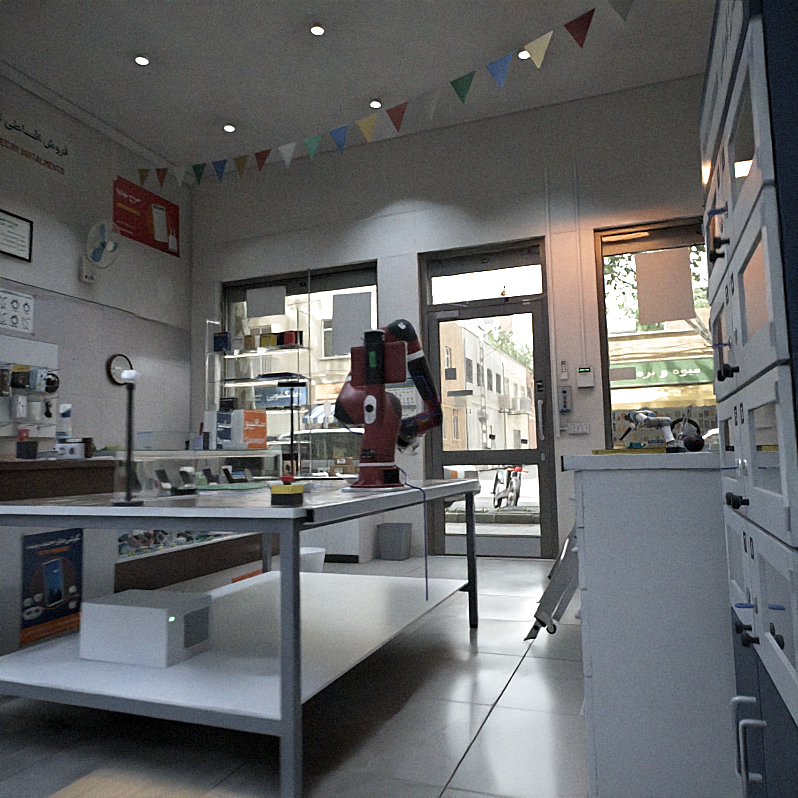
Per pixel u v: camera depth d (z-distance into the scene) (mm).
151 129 5945
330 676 1963
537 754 1932
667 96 5338
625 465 1420
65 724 2237
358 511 1996
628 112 5439
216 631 2509
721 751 1315
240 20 4498
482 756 1928
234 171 6832
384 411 2507
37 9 4344
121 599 2252
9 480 2516
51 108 5362
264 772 1859
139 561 3182
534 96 5539
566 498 5361
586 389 5376
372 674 2678
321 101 5542
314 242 6416
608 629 1409
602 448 5293
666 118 5326
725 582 1337
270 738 2086
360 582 3426
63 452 3084
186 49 4801
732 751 1308
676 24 4644
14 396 4829
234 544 3911
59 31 4569
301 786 1675
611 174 5447
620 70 5189
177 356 6639
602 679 1405
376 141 6263
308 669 2032
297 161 6564
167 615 2090
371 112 5737
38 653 2270
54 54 4825
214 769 1883
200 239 6918
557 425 5419
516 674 2639
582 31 3713
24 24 4489
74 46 4737
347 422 2650
